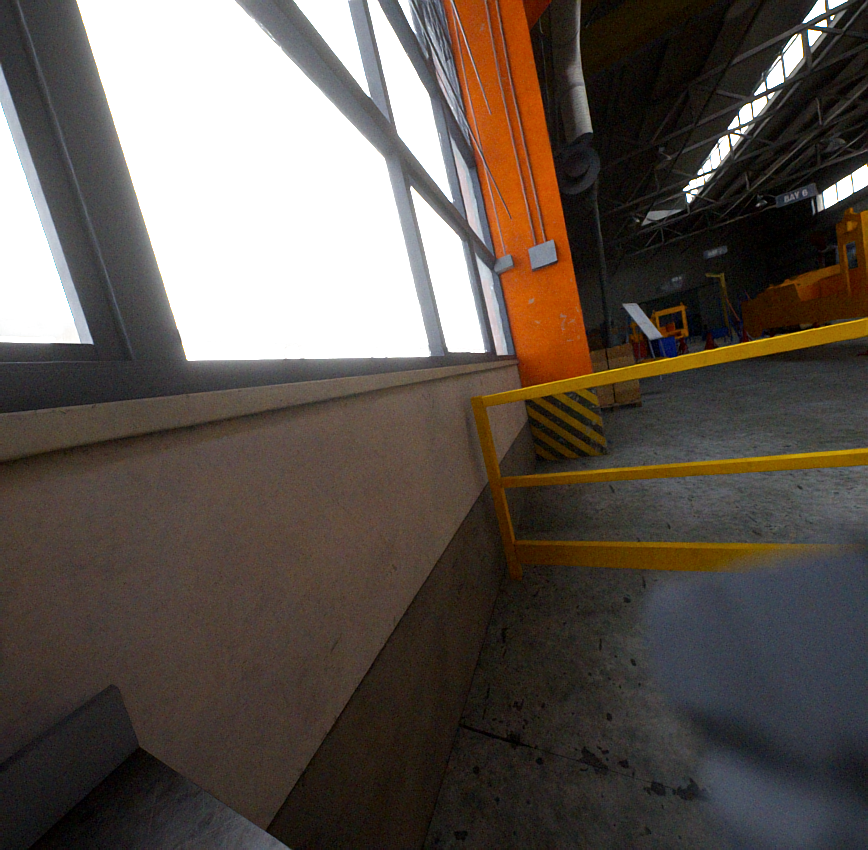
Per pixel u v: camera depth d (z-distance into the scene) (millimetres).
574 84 4013
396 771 771
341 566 727
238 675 498
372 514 858
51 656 339
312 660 618
